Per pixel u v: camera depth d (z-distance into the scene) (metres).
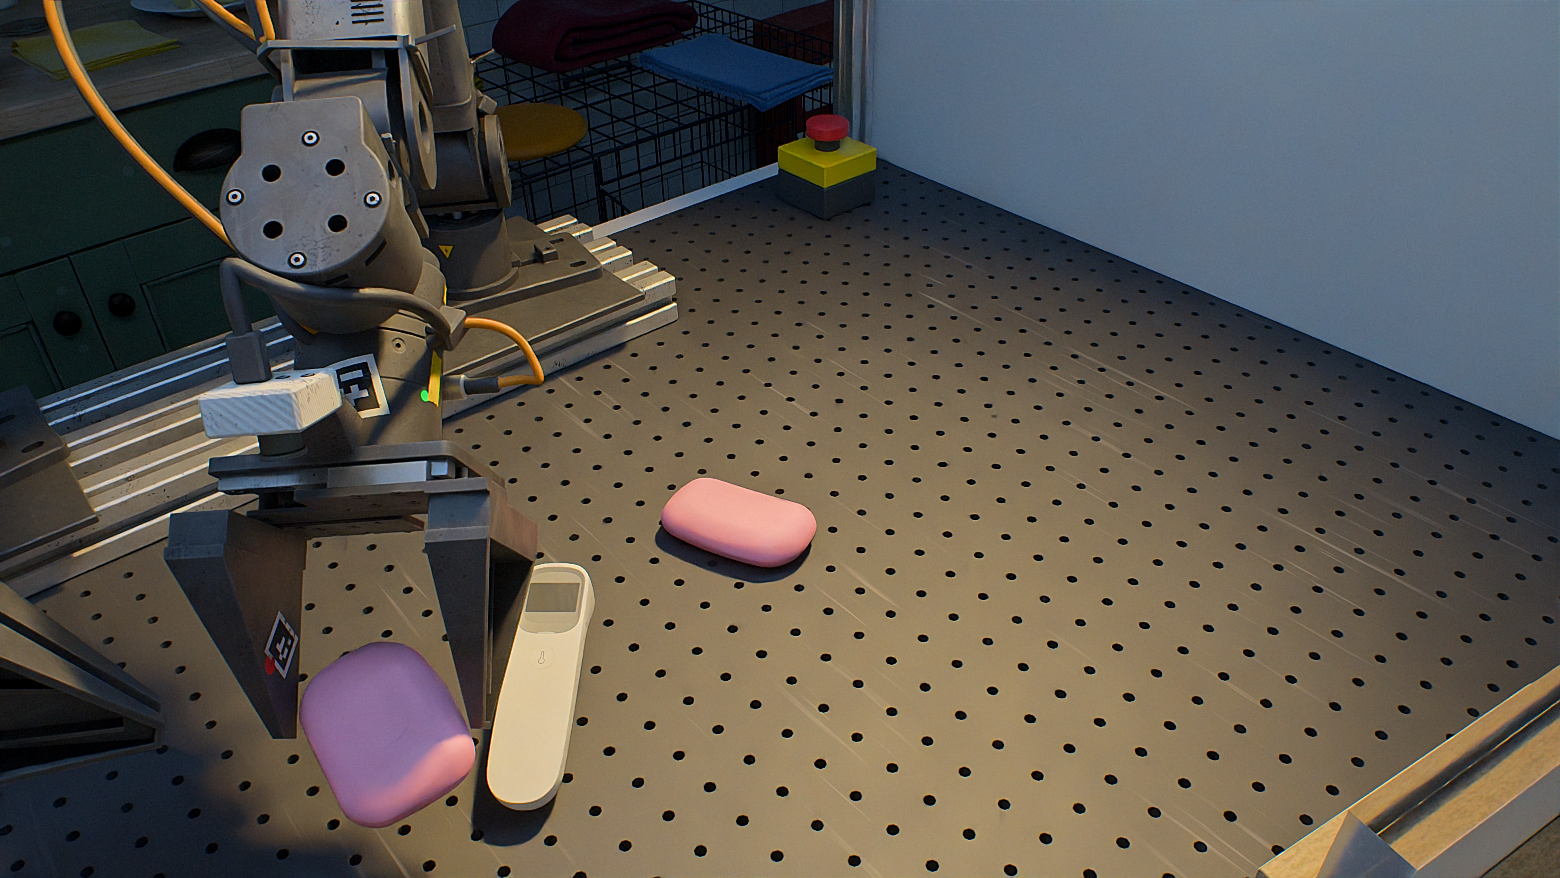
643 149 2.621
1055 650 0.620
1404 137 0.766
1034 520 0.713
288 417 0.385
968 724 0.579
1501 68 0.703
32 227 1.292
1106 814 0.534
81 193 1.312
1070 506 0.719
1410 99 0.753
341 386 0.455
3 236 1.276
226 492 0.451
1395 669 0.603
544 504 0.729
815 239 1.031
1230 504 0.718
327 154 0.408
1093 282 0.958
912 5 1.061
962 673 0.607
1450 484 0.730
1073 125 0.975
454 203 0.814
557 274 0.865
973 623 0.637
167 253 1.409
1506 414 0.787
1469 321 0.782
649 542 0.698
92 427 0.738
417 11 0.525
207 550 0.437
